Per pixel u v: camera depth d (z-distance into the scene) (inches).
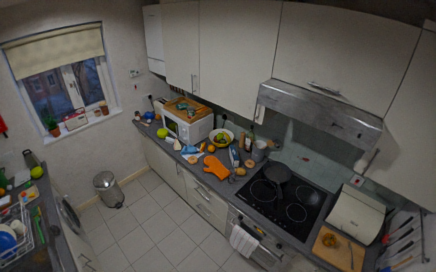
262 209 47.81
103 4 51.86
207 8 40.90
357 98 27.90
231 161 62.09
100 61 65.65
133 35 65.97
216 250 69.60
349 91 28.42
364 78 25.78
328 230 41.45
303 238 40.69
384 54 22.11
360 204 40.78
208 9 40.85
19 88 45.75
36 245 32.65
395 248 31.21
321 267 35.67
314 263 39.14
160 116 82.40
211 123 71.43
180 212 83.51
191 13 44.96
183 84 61.17
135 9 61.32
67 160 64.84
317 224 43.91
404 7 23.49
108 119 73.41
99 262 59.89
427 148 21.86
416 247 24.40
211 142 68.28
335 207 42.60
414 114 21.97
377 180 30.28
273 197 51.11
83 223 72.53
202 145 68.05
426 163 22.57
